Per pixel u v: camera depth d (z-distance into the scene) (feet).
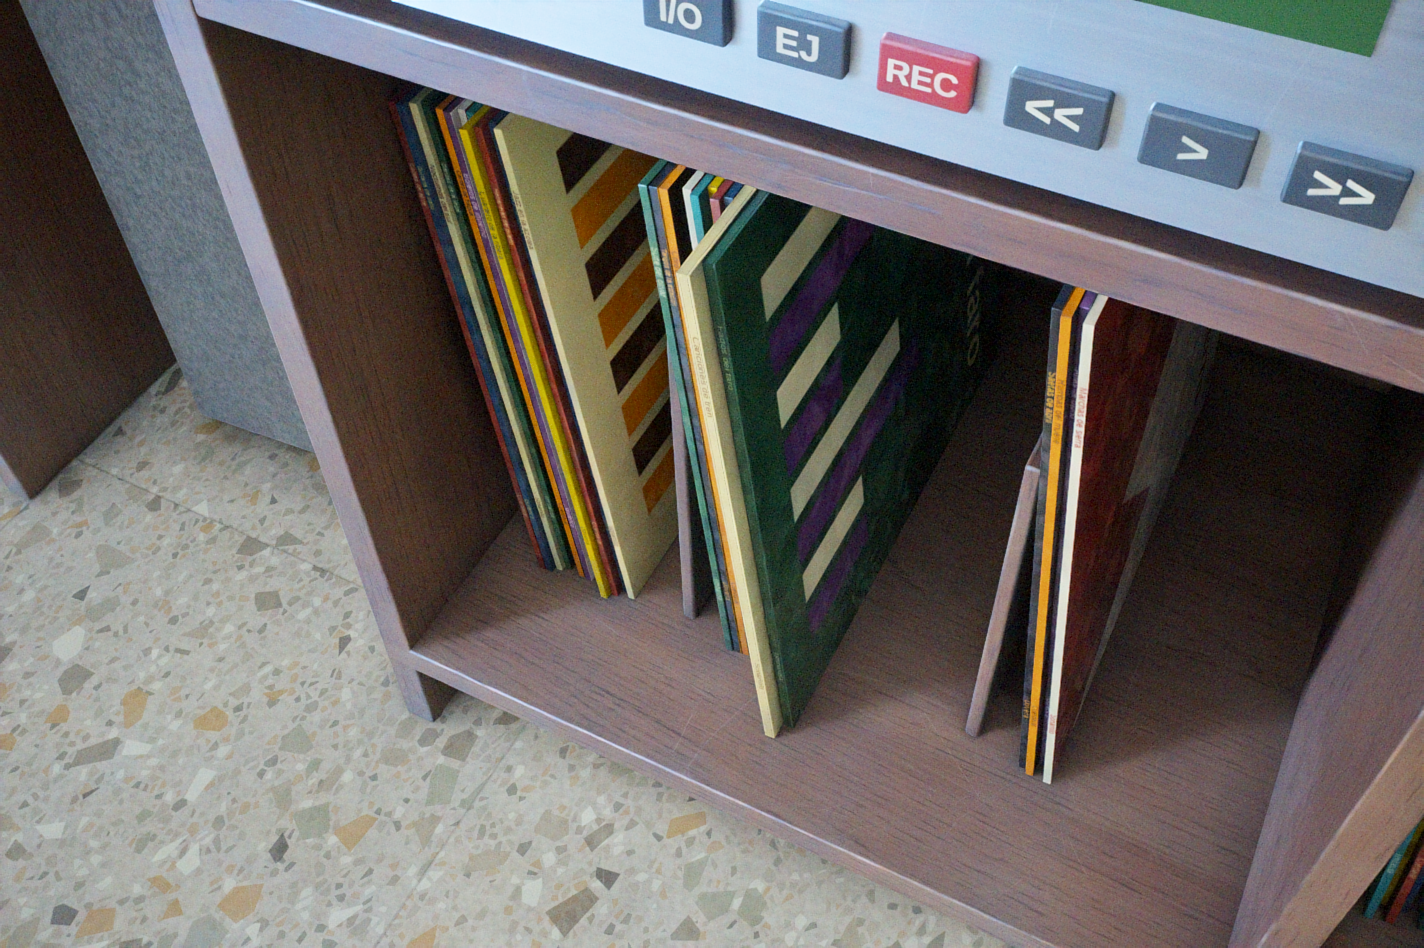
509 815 2.684
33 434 3.144
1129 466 2.236
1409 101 1.026
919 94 1.205
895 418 2.552
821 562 2.393
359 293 2.079
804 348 2.078
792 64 1.246
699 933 2.529
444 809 2.695
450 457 2.498
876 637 2.613
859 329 2.265
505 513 2.777
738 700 2.533
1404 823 1.608
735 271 1.803
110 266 3.178
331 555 3.090
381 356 2.189
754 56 1.276
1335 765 1.869
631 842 2.644
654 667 2.581
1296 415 2.945
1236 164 1.112
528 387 2.343
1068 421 1.830
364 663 2.909
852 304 2.208
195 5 1.593
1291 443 2.896
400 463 2.351
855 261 2.171
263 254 1.892
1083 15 1.098
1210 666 2.559
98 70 2.472
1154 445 2.441
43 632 2.974
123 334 3.287
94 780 2.749
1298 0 1.009
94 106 2.551
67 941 2.543
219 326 2.918
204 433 3.328
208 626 2.976
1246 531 2.754
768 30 1.232
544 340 2.219
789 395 2.073
